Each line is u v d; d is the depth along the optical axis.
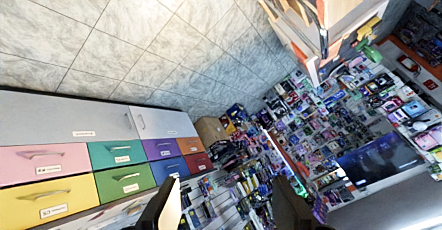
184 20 1.255
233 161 2.761
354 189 3.544
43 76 1.100
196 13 1.255
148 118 1.655
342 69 1.762
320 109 3.119
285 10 1.342
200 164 1.801
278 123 4.119
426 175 2.954
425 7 2.875
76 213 0.892
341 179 4.063
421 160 2.563
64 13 0.897
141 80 1.524
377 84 3.075
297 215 0.084
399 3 2.872
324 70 1.602
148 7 1.068
